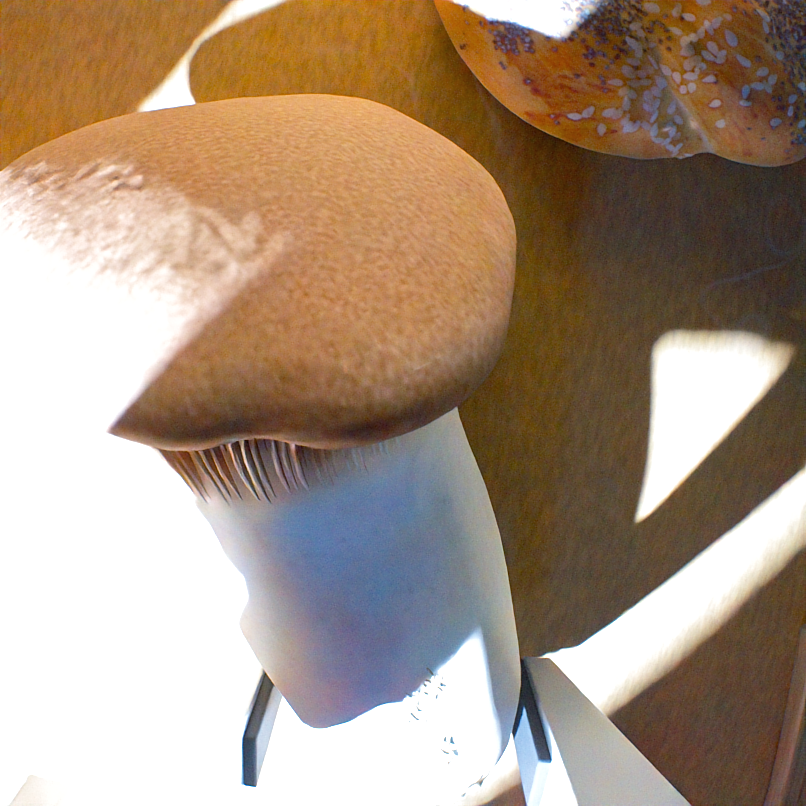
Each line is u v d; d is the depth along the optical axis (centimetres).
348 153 8.3
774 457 13.5
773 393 13.4
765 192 12.9
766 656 14.1
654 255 12.9
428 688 9.6
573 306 12.9
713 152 11.9
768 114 10.2
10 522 12.7
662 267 12.9
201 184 7.5
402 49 12.2
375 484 8.6
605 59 10.3
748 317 13.1
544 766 9.7
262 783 13.6
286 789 13.7
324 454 7.8
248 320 6.8
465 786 10.8
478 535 10.0
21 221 7.6
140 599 13.0
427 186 8.3
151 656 13.2
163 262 6.9
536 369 13.0
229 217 7.3
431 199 8.2
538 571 13.4
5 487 12.6
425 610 9.3
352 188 7.8
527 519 13.3
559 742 9.7
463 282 7.6
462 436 10.1
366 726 9.7
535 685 11.6
